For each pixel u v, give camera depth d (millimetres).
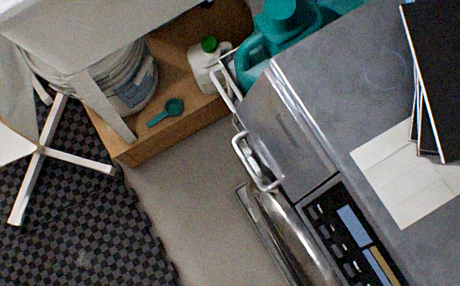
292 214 853
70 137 1718
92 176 1678
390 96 670
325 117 670
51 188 1680
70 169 1690
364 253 676
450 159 585
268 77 717
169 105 1503
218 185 1659
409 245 622
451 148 588
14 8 675
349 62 686
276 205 881
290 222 845
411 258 618
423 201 633
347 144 659
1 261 1635
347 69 684
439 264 614
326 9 1064
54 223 1651
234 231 1619
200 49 1308
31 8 713
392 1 702
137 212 1636
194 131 1685
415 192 637
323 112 672
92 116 1520
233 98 1358
